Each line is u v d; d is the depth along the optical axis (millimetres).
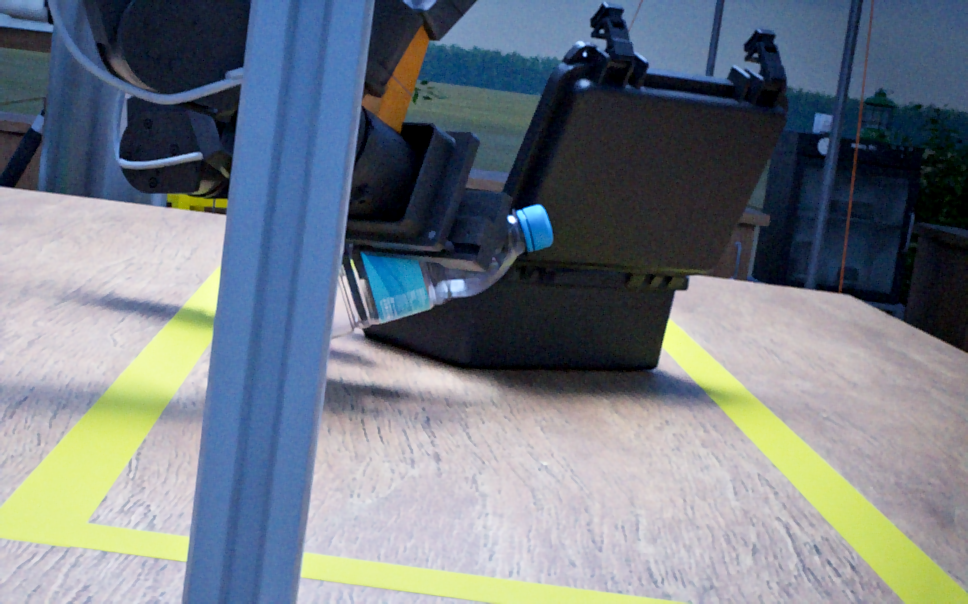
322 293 312
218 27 948
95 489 777
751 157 1224
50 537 694
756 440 1090
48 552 674
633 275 1261
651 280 1275
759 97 1212
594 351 1278
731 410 1190
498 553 753
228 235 312
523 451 972
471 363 1223
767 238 6265
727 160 1215
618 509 861
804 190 6362
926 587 780
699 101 1172
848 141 5993
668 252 1240
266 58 306
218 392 316
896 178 6203
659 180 1196
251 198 310
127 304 1335
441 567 721
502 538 779
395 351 1267
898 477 1027
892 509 937
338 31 304
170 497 780
